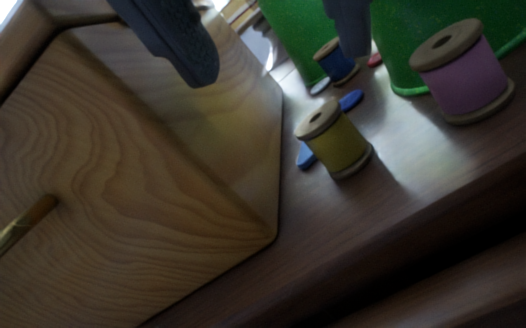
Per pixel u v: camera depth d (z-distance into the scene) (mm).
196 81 163
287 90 438
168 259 183
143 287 194
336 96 281
